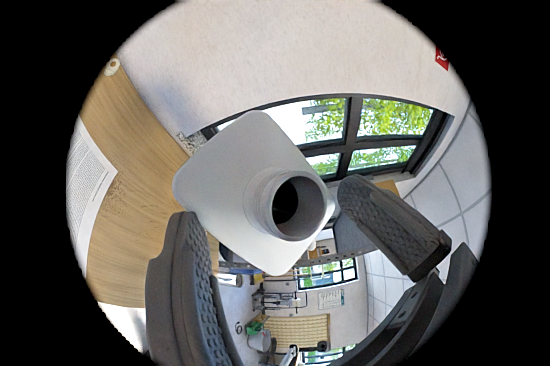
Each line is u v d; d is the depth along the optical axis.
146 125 0.238
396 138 0.545
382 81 0.224
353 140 0.580
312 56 0.206
